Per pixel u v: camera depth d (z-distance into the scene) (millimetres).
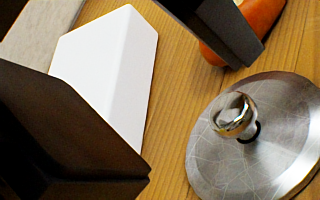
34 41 352
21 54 343
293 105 208
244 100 200
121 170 90
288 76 221
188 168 226
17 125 74
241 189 201
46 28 361
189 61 277
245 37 86
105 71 263
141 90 273
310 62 226
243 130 198
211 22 72
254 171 201
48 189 70
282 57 238
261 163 201
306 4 248
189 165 227
